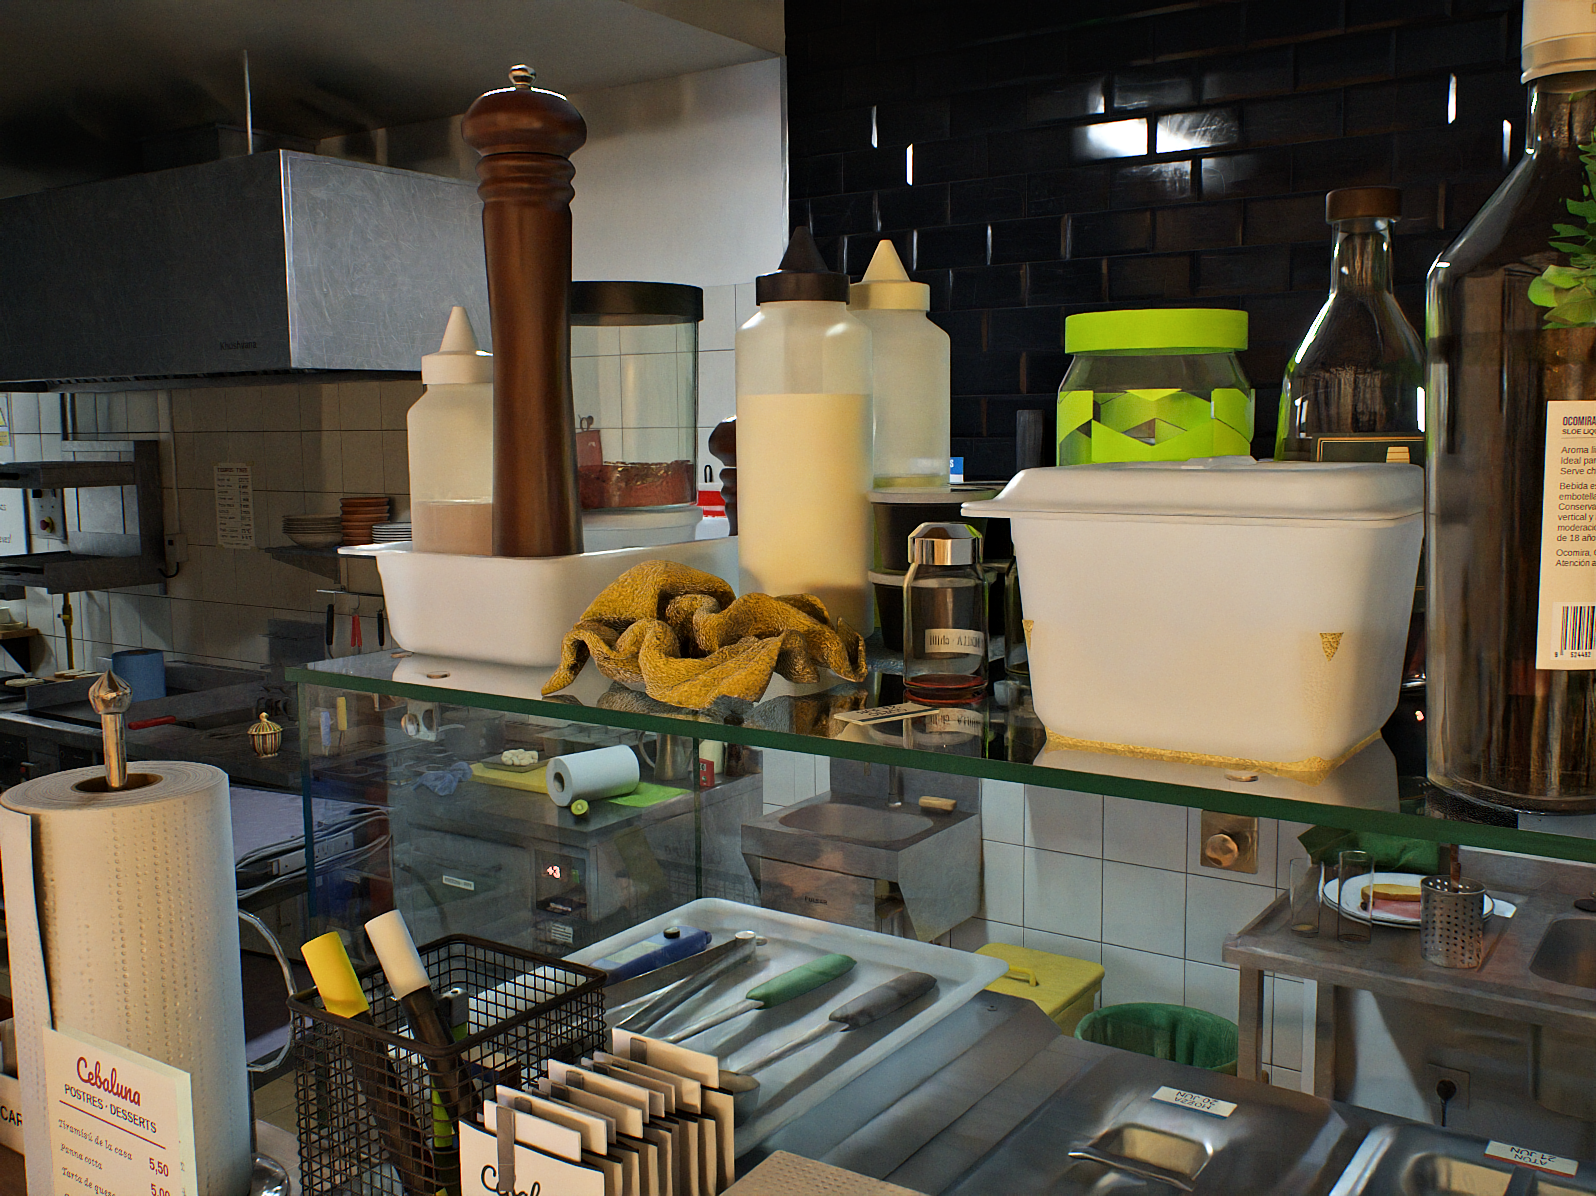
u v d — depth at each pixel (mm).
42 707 5091
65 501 5647
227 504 5255
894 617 860
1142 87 3249
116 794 741
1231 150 3160
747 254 3887
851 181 3688
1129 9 3247
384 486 4785
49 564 5127
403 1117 678
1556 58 498
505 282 831
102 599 5775
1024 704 721
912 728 669
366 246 3657
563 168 831
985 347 3531
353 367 3645
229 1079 773
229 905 772
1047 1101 915
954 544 742
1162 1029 3242
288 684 5110
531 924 3614
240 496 5208
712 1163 617
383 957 721
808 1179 598
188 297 3697
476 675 824
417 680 810
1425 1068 3126
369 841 2998
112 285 3876
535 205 825
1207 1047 3194
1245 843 562
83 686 5219
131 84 3980
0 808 727
